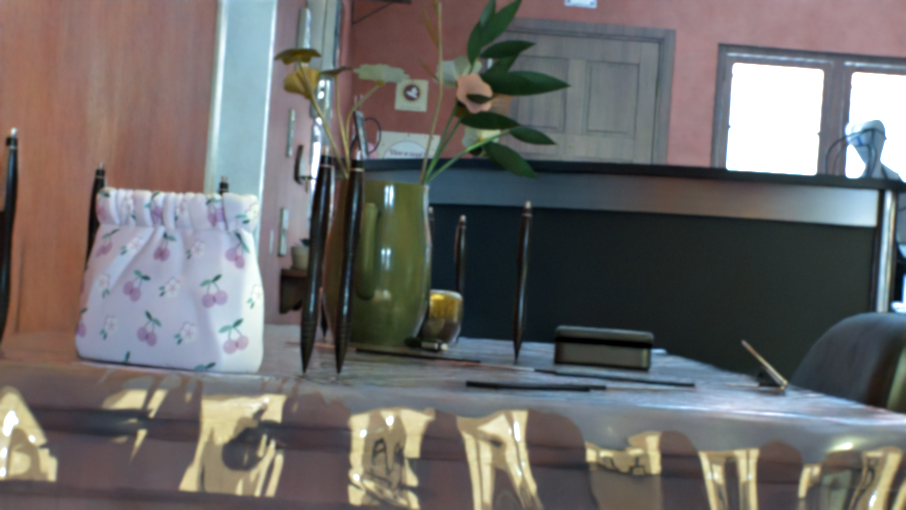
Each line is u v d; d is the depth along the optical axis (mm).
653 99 10586
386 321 2094
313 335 1345
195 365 1245
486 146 2175
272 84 4776
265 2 4497
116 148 2338
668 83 10576
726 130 10621
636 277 3864
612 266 3886
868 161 6322
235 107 4492
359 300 2088
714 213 3803
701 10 10597
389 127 10556
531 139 2193
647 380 1604
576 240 3926
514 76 2123
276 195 5216
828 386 1908
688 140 10587
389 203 2096
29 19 1761
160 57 2674
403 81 10555
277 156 5143
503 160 2166
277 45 4846
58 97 1933
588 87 10591
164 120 2767
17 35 1713
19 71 1734
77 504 1199
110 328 1284
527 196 3977
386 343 2101
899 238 6581
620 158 10578
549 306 3950
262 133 4493
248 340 1243
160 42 2662
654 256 3852
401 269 2092
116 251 1296
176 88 2877
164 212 1277
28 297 1854
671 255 3840
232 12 4495
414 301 2103
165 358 1257
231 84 4493
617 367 1914
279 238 5426
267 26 4496
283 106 5231
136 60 2449
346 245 1366
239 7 4495
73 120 2028
